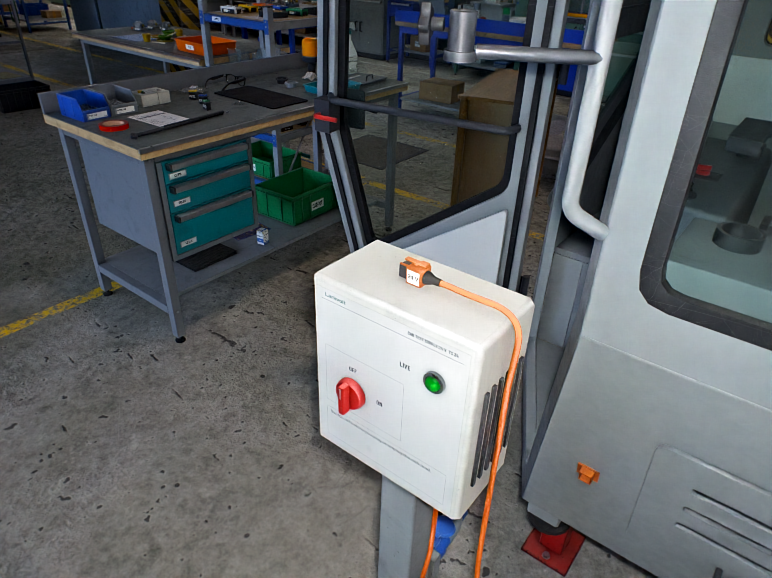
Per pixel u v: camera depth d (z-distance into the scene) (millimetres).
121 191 2358
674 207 732
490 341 641
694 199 1502
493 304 670
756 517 879
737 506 890
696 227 900
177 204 2240
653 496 1008
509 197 1618
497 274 1733
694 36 656
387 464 819
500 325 661
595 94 711
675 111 695
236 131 2303
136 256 2788
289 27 3308
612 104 1698
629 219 777
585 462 1094
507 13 4811
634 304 816
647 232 768
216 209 2364
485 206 1668
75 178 2485
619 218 784
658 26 675
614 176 792
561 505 1255
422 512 935
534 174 1552
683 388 824
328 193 3275
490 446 760
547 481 1228
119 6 8056
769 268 790
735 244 822
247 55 3944
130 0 7846
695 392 815
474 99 3087
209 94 2721
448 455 727
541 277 1681
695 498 941
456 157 3280
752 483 857
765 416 765
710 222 918
